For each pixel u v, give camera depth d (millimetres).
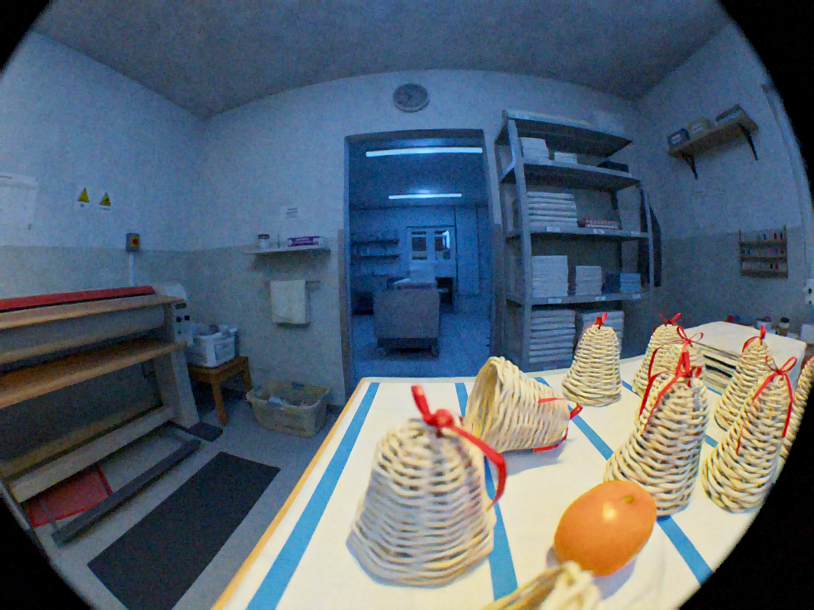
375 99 1759
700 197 957
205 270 2031
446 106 1690
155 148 1501
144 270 1549
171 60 1052
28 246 532
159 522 568
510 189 1665
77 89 579
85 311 638
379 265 7023
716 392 138
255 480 1072
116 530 378
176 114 1628
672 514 54
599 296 1239
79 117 700
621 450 126
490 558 91
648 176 1450
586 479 133
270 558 91
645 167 1448
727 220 715
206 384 2097
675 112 947
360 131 1788
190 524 642
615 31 748
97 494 496
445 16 1091
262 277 1946
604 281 1586
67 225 827
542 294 1347
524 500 134
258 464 1216
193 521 667
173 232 1852
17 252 448
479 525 97
